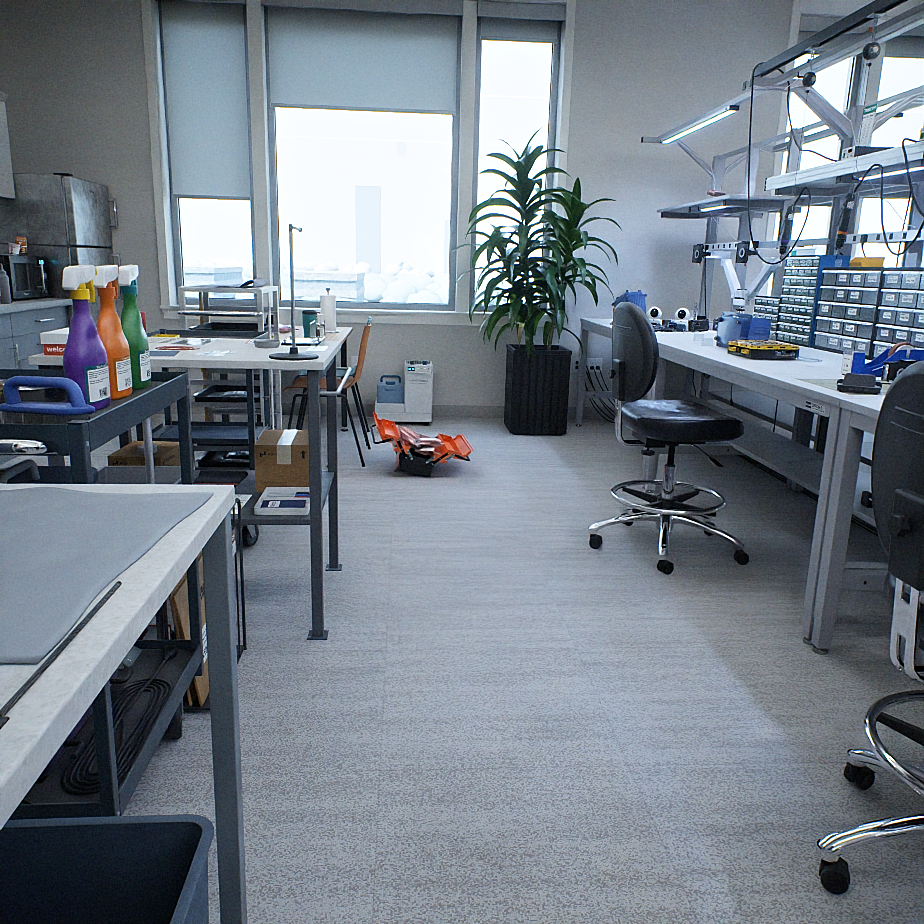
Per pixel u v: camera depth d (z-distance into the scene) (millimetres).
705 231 6121
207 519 840
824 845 1568
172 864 1007
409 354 6183
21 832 983
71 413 1336
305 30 5701
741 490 4425
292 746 1987
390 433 4653
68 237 5194
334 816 1741
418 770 1905
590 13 5702
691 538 3608
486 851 1650
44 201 5122
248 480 2895
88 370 1478
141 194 5775
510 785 1860
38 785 1516
